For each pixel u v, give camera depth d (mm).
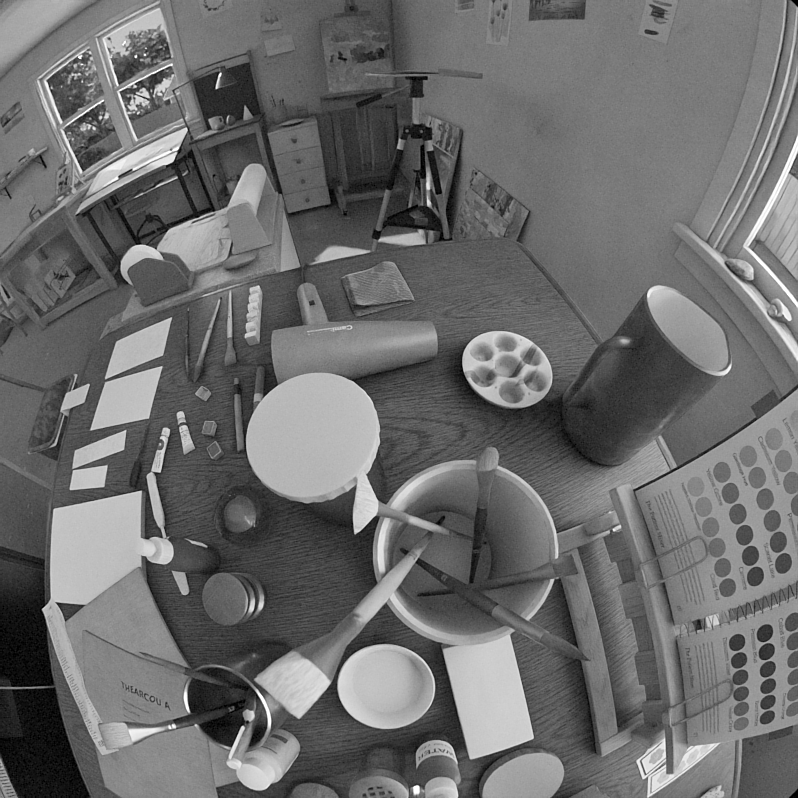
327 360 352
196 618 256
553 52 499
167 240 732
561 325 454
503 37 622
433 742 175
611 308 758
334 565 293
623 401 254
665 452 341
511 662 216
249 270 600
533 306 477
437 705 213
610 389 267
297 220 2169
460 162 1357
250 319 464
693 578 169
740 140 209
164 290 566
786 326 279
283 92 1638
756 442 145
